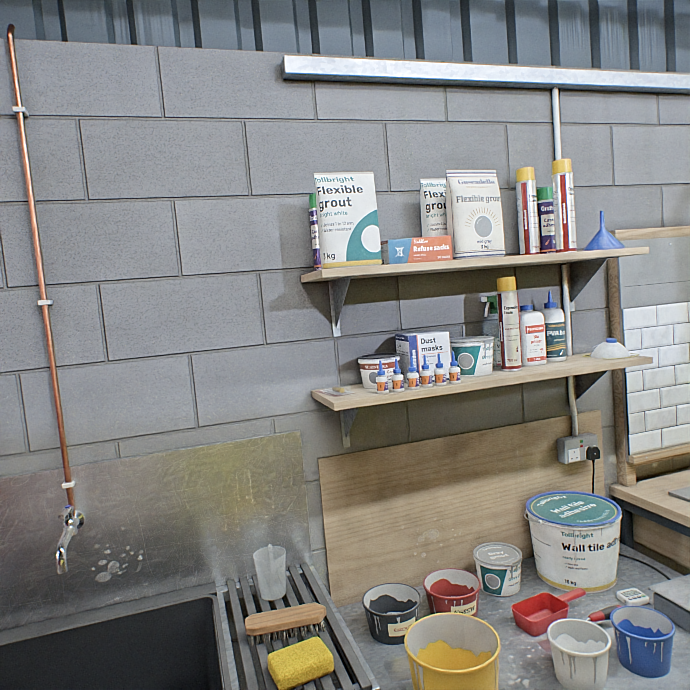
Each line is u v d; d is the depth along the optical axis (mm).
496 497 1938
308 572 1663
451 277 1855
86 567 1538
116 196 1531
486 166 1873
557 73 1878
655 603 1606
